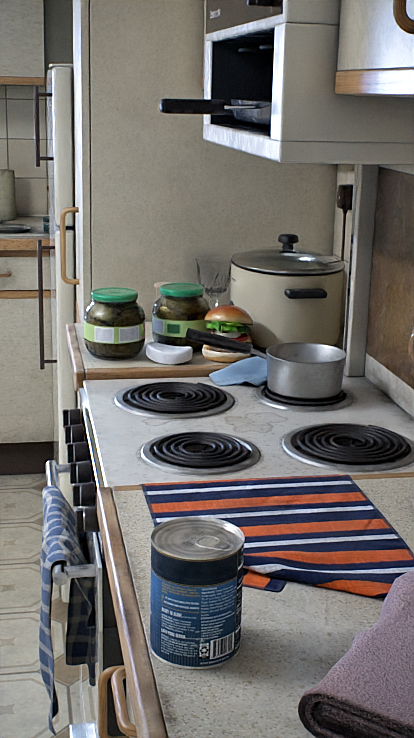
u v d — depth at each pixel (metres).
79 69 2.132
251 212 2.233
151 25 2.086
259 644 0.955
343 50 1.202
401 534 1.201
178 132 2.156
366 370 1.899
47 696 2.398
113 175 2.156
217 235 2.233
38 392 3.617
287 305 1.960
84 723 1.868
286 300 1.957
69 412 1.804
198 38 2.110
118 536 1.176
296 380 1.712
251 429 1.604
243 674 0.906
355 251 1.842
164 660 0.921
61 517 1.587
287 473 1.424
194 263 2.241
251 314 1.999
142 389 1.766
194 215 2.211
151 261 2.222
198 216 2.214
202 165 2.185
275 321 1.973
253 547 1.154
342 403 1.735
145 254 2.216
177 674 0.903
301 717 0.812
